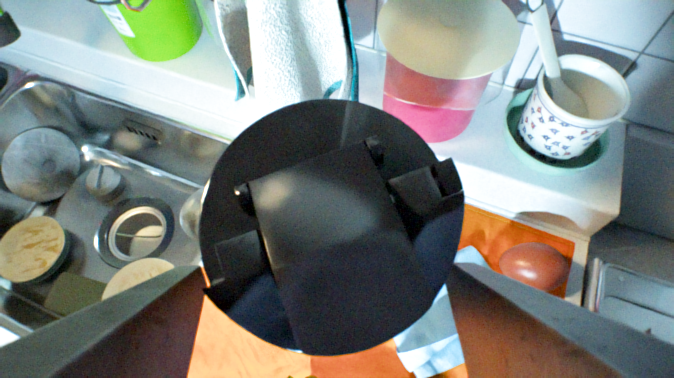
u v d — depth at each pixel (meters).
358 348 0.098
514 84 0.588
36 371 0.054
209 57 0.637
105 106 0.711
